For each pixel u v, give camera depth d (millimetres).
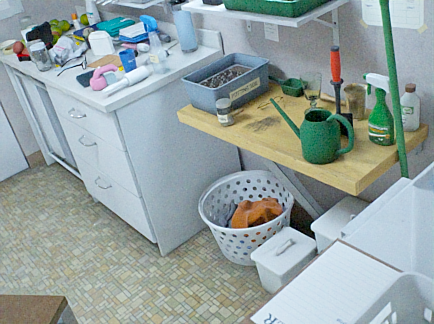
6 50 2880
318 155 1528
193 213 2499
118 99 2011
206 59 2244
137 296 2259
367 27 1637
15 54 2862
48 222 2891
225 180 2467
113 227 2733
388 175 1877
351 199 2047
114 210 2665
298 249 2031
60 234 2769
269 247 2072
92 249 2605
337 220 1955
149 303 2209
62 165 3446
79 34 2823
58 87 2320
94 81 2105
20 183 3342
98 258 2535
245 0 1646
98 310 2230
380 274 998
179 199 2408
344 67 1792
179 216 2442
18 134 3359
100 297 2297
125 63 2210
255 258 2033
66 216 2908
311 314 947
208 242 2482
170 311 2147
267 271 2020
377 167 1492
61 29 2980
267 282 2077
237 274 2259
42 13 3223
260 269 2063
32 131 3416
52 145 3353
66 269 2508
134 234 2646
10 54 2880
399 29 1550
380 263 1023
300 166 1598
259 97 2034
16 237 2823
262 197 2498
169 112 2211
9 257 2679
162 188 2317
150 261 2442
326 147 1511
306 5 1535
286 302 983
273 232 2263
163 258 2443
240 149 2595
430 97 1579
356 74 1765
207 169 2470
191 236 2539
